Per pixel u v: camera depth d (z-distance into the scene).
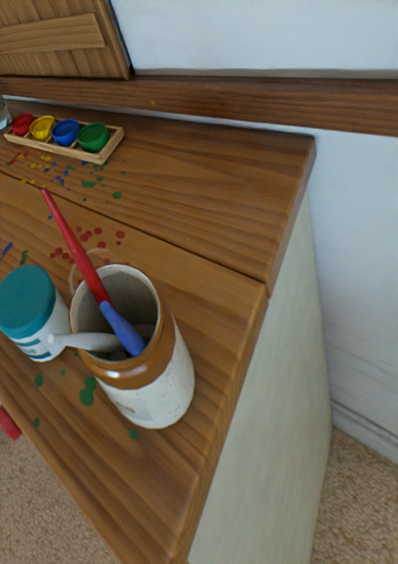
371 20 0.328
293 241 0.424
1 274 0.455
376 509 0.690
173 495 0.236
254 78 0.432
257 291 0.315
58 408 0.305
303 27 0.369
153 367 0.230
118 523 0.236
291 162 0.412
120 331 0.192
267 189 0.396
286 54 0.398
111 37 0.524
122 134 0.586
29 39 0.653
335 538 0.683
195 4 0.435
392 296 0.498
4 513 0.914
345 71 0.368
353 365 0.649
